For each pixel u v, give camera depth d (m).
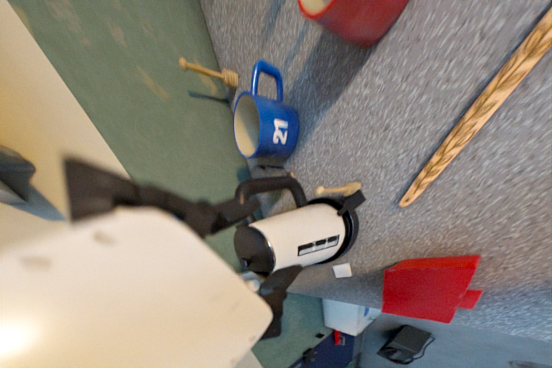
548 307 0.198
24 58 0.194
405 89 0.174
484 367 1.011
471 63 0.143
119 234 0.050
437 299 0.222
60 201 0.247
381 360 1.682
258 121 0.271
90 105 0.232
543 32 0.116
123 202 0.065
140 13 0.228
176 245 0.061
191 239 0.066
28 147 0.216
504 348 0.878
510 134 0.150
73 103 0.224
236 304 0.080
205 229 0.077
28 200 0.231
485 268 0.216
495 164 0.165
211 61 0.287
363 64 0.183
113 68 0.232
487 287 0.226
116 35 0.224
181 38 0.258
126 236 0.051
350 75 0.195
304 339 0.906
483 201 0.184
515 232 0.182
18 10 0.182
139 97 0.255
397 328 1.290
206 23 0.265
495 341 0.887
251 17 0.224
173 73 0.266
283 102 0.240
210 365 0.070
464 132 0.159
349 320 0.798
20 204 0.228
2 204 0.220
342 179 0.267
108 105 0.241
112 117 0.247
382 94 0.187
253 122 0.268
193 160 0.324
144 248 0.054
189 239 0.066
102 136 0.248
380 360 1.693
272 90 0.259
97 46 0.218
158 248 0.057
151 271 0.055
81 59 0.215
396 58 0.167
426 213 0.222
